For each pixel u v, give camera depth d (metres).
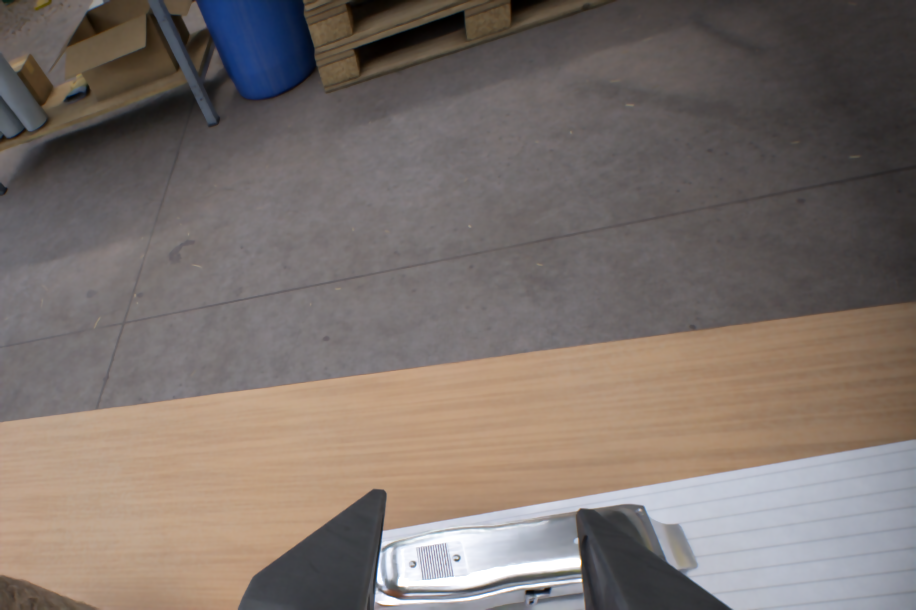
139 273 2.038
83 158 2.689
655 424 0.286
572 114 1.638
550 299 1.353
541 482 0.292
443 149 1.770
